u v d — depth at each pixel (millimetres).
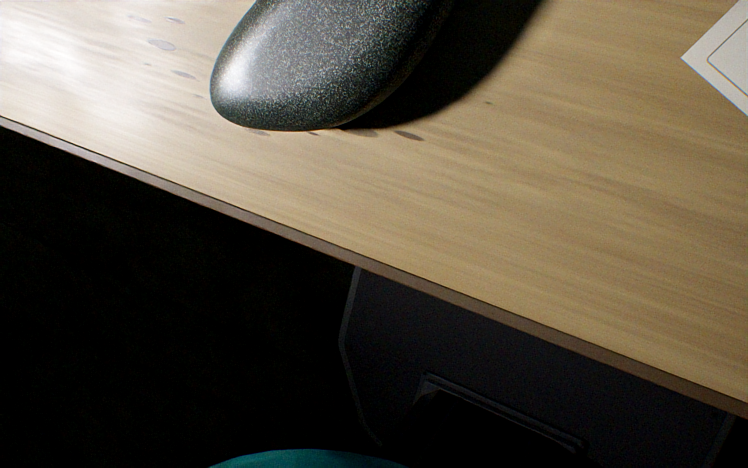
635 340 213
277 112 224
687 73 190
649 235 204
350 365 1075
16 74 307
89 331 1717
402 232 240
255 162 261
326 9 207
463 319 970
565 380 924
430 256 238
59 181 1636
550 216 216
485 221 226
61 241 1684
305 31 212
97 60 284
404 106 229
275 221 263
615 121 201
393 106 230
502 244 225
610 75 198
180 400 1632
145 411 1696
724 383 205
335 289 1361
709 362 205
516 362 950
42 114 305
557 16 201
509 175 219
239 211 269
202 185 275
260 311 1459
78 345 1749
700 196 196
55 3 286
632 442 904
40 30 294
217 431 1601
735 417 840
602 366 897
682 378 210
